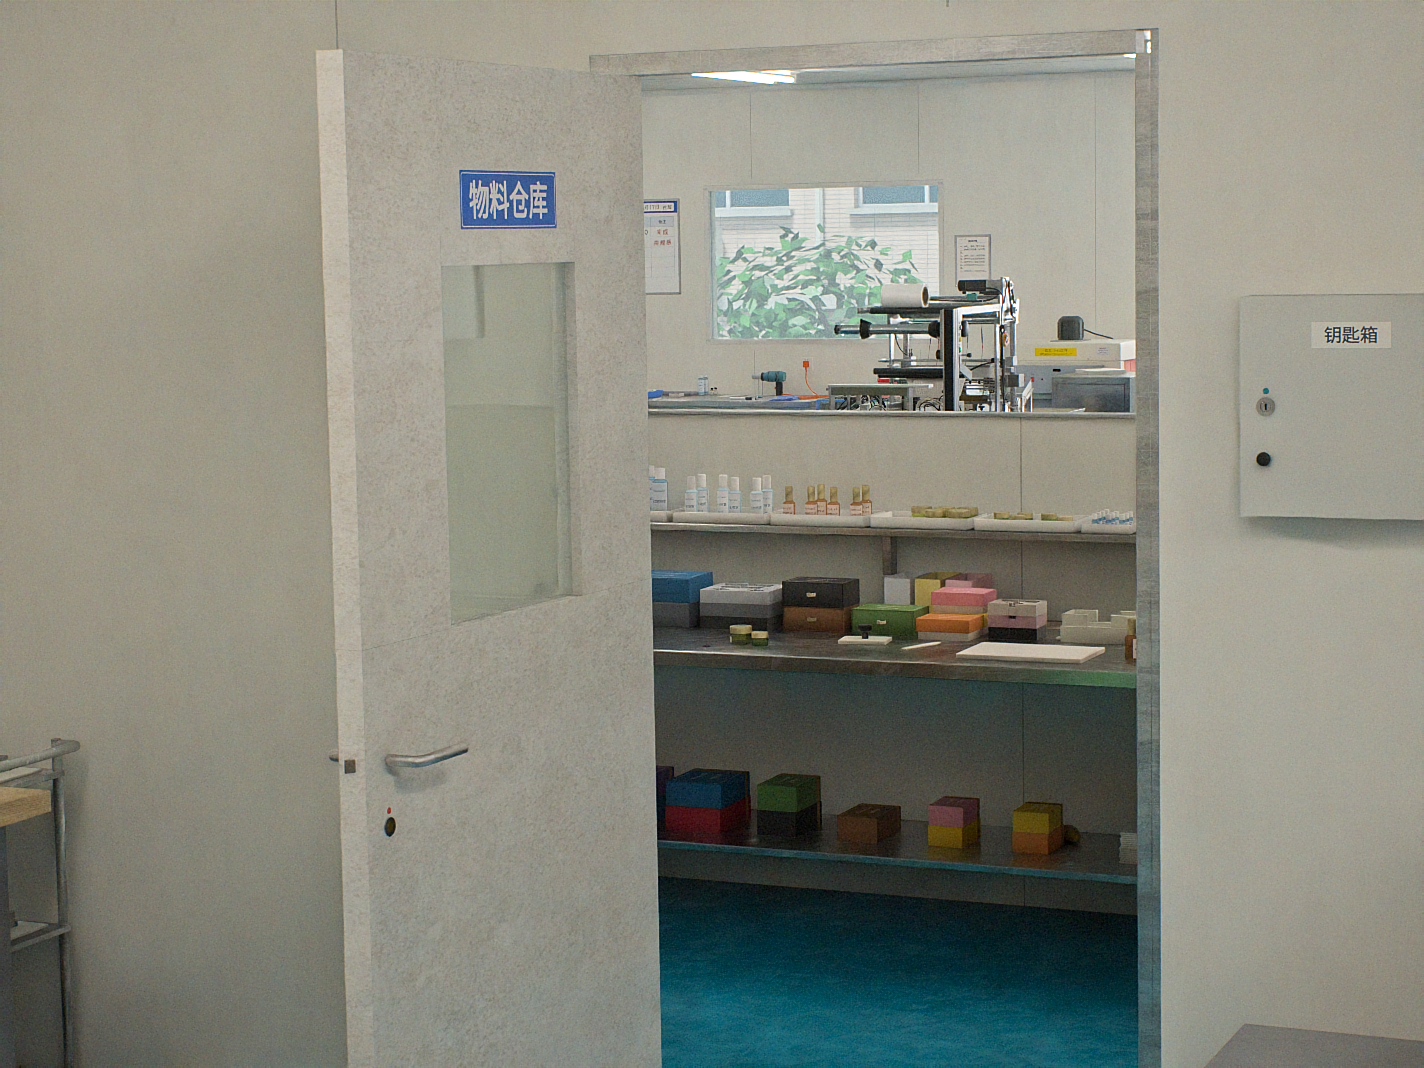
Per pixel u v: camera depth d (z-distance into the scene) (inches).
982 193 707.99
